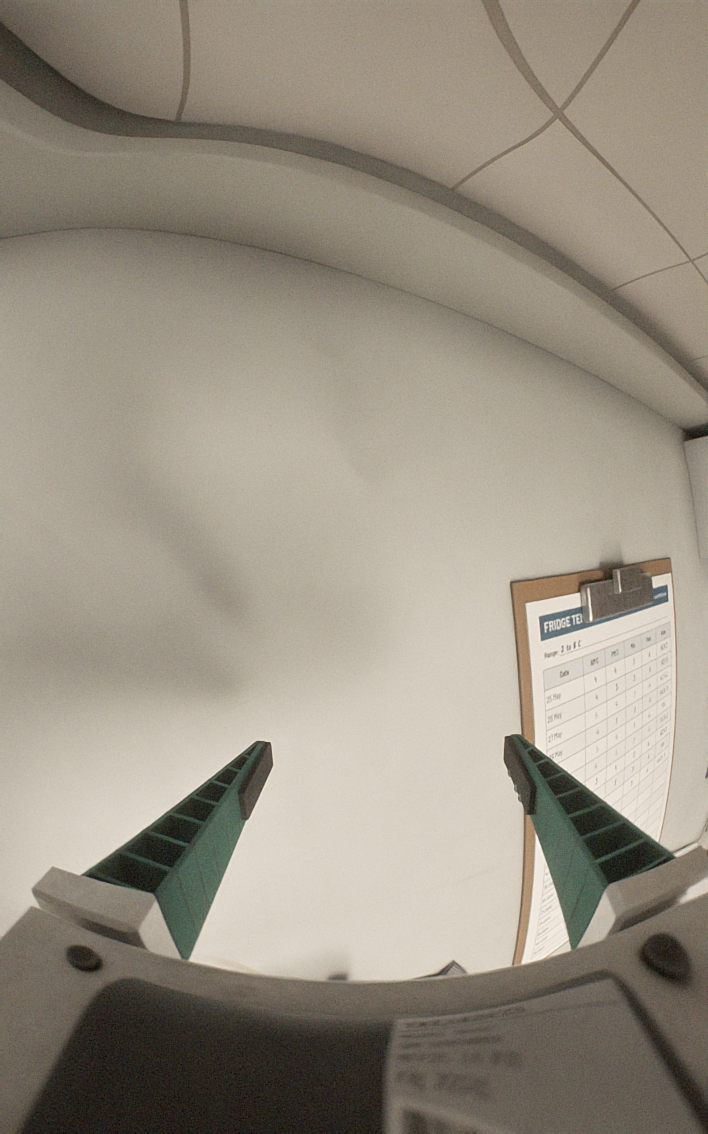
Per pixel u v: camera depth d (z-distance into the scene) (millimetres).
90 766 165
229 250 205
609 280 257
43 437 165
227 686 193
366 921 214
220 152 141
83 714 166
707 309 239
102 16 100
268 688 201
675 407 374
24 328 160
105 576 174
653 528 365
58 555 166
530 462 289
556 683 280
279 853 197
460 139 153
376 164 188
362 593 225
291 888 197
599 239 214
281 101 128
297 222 193
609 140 127
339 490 224
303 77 114
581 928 68
